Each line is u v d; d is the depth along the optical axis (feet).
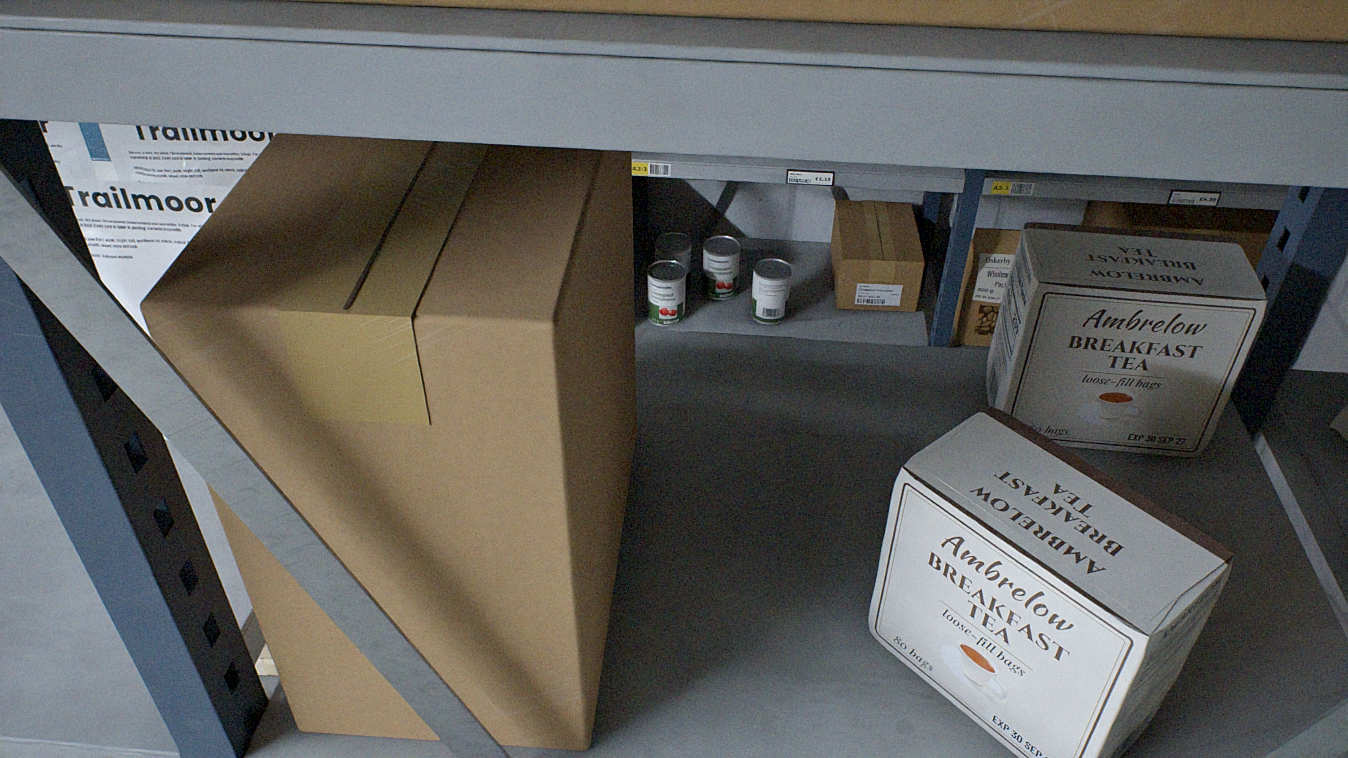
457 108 0.986
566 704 1.695
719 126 0.974
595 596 1.743
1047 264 2.178
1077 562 1.557
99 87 1.007
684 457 2.341
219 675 1.677
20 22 0.973
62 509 1.396
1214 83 0.911
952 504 1.647
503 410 1.308
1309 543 6.262
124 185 2.010
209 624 1.730
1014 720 1.744
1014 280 2.315
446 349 1.254
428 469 1.382
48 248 1.113
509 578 1.509
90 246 2.085
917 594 1.804
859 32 0.958
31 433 1.311
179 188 2.004
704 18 0.981
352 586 1.423
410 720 1.755
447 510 1.429
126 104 1.016
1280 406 2.498
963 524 1.643
